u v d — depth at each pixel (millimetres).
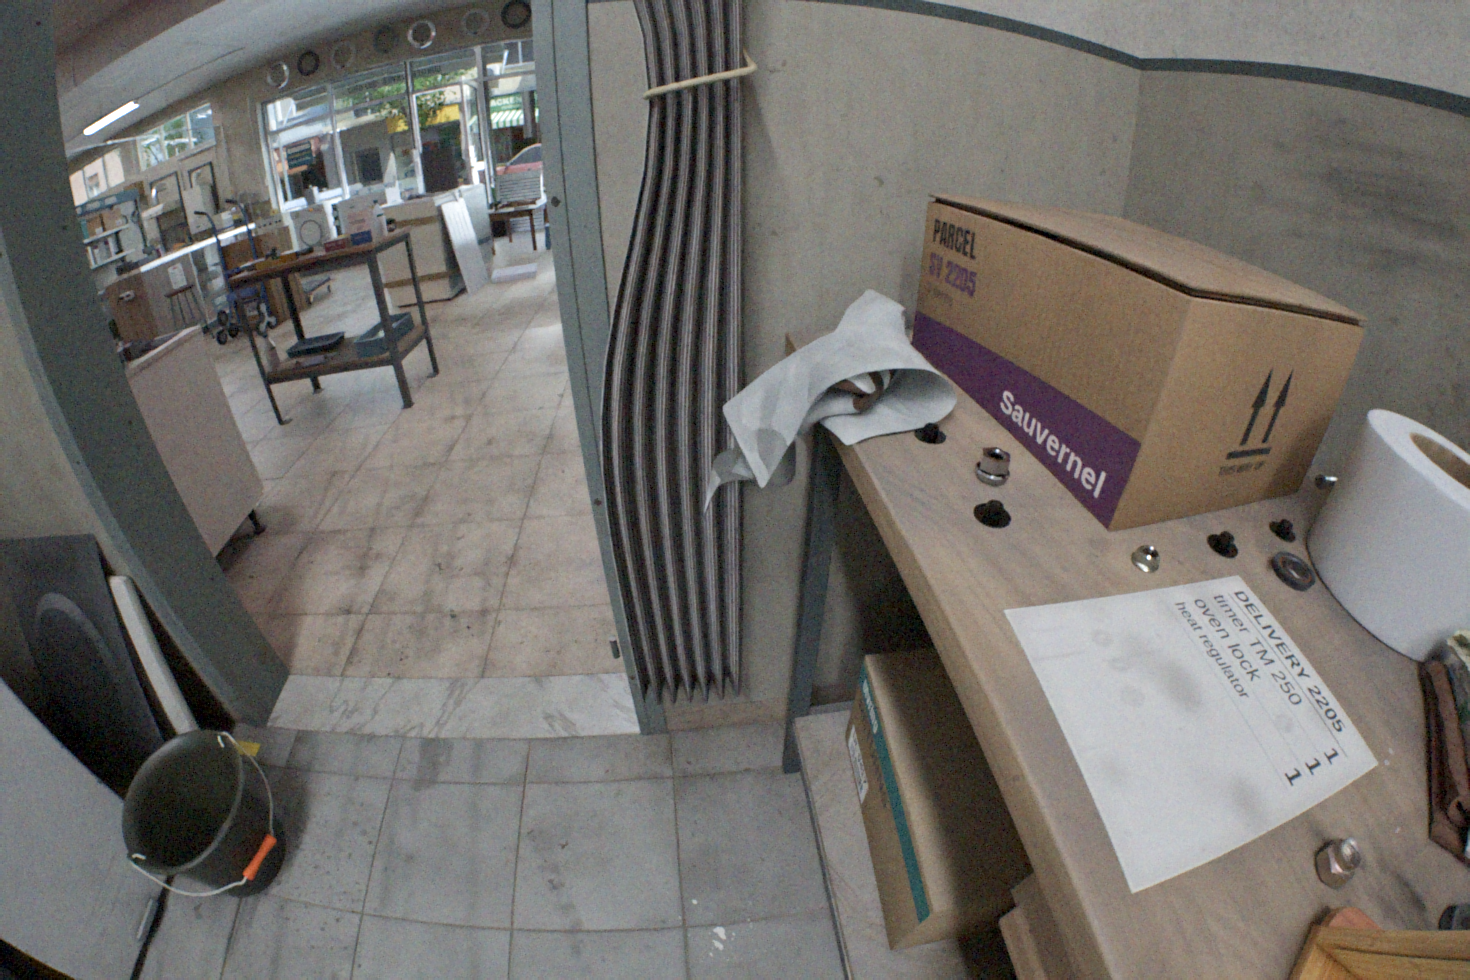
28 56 288
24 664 709
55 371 528
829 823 754
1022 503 338
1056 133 558
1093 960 130
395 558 1577
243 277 1951
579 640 1337
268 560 1544
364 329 3680
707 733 1125
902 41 495
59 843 421
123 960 440
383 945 694
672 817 966
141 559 737
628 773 1044
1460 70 123
